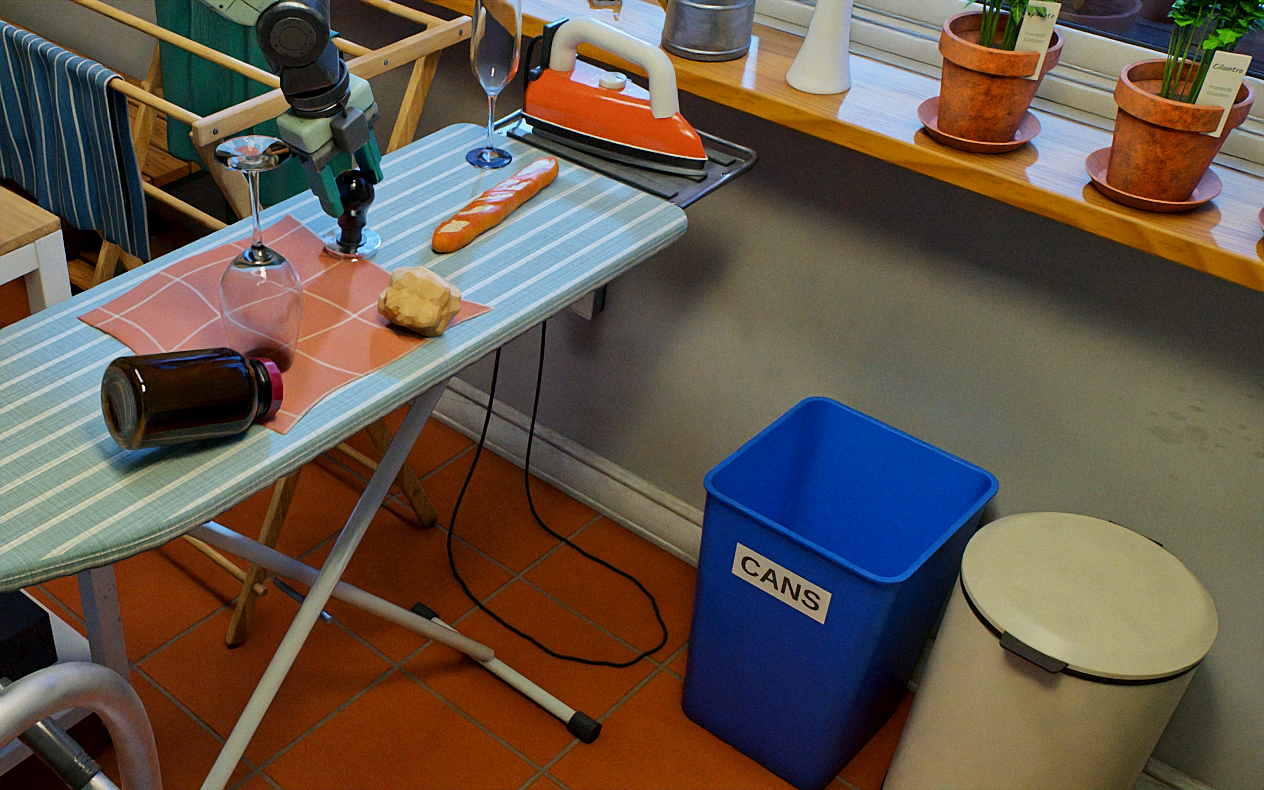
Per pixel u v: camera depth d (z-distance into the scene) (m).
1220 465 1.743
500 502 2.613
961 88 1.584
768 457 2.051
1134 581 1.684
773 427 2.024
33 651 2.040
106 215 1.996
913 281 1.934
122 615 2.384
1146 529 1.851
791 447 2.098
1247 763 1.898
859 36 1.863
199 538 1.588
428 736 2.173
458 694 2.241
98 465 1.275
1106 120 1.680
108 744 2.163
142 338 1.437
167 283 1.522
